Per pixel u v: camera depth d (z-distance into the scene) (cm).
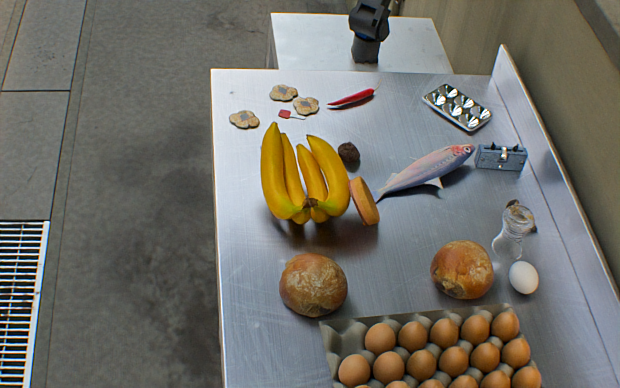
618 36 125.2
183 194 257.7
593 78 136.3
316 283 119.5
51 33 312.6
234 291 124.0
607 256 131.8
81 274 230.7
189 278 234.2
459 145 148.5
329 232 134.7
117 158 266.1
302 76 164.0
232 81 160.6
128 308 224.2
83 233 241.7
